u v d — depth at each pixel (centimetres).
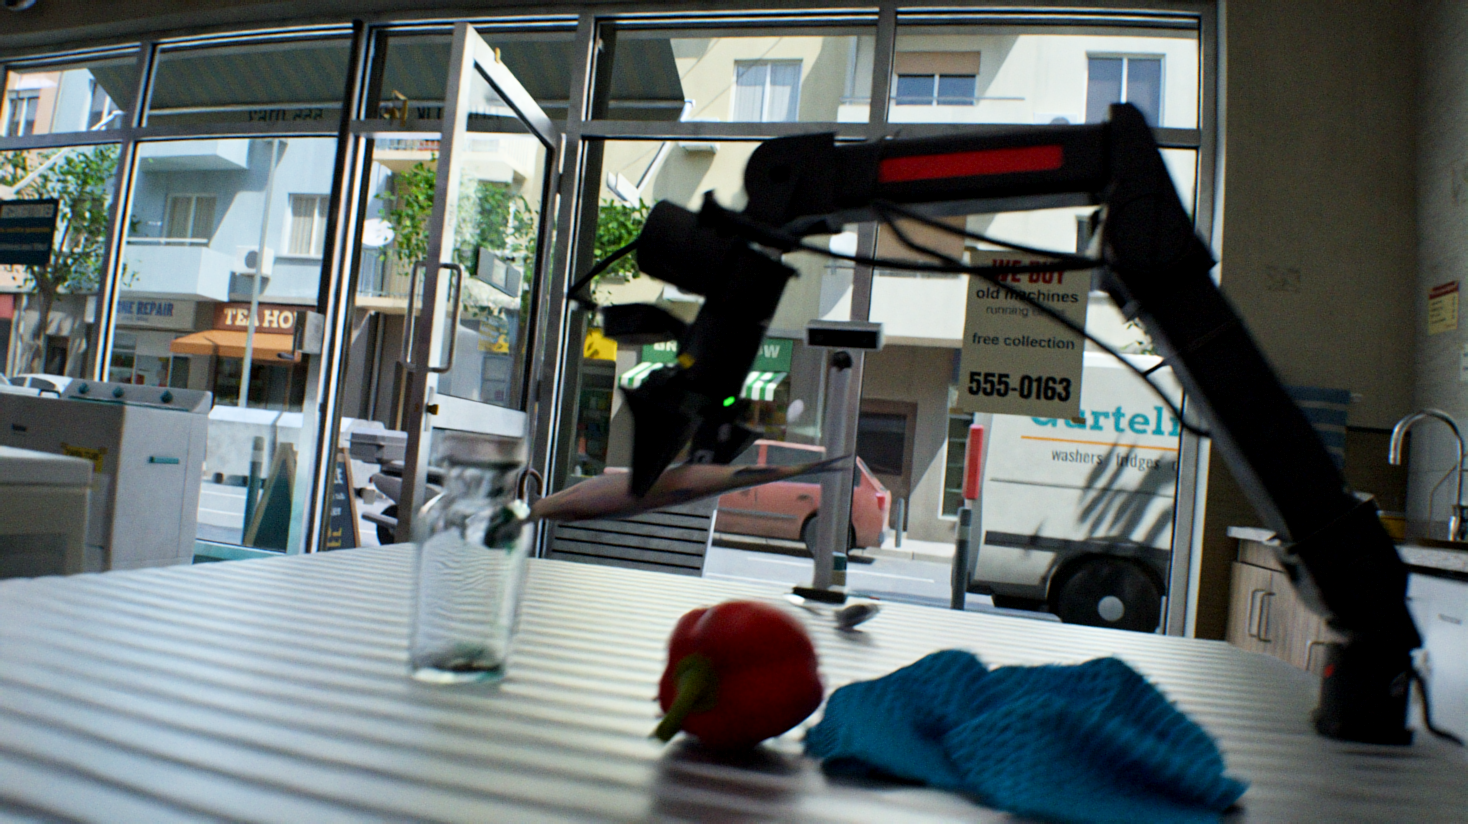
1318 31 311.8
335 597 79.9
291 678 53.0
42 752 35.2
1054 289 346.6
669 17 389.6
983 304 352.2
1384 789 47.8
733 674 45.0
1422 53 297.0
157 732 40.2
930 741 51.4
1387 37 305.8
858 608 88.0
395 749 43.4
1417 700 168.7
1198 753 49.6
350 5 416.0
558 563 119.9
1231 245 315.1
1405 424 241.7
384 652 61.4
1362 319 303.1
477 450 56.1
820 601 108.0
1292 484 61.1
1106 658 51.8
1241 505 308.8
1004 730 45.4
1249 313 312.3
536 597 90.5
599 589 100.0
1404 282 300.3
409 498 288.0
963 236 65.3
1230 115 317.7
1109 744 44.1
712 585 112.6
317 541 424.6
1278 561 65.3
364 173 432.4
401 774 39.5
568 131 393.7
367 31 423.5
